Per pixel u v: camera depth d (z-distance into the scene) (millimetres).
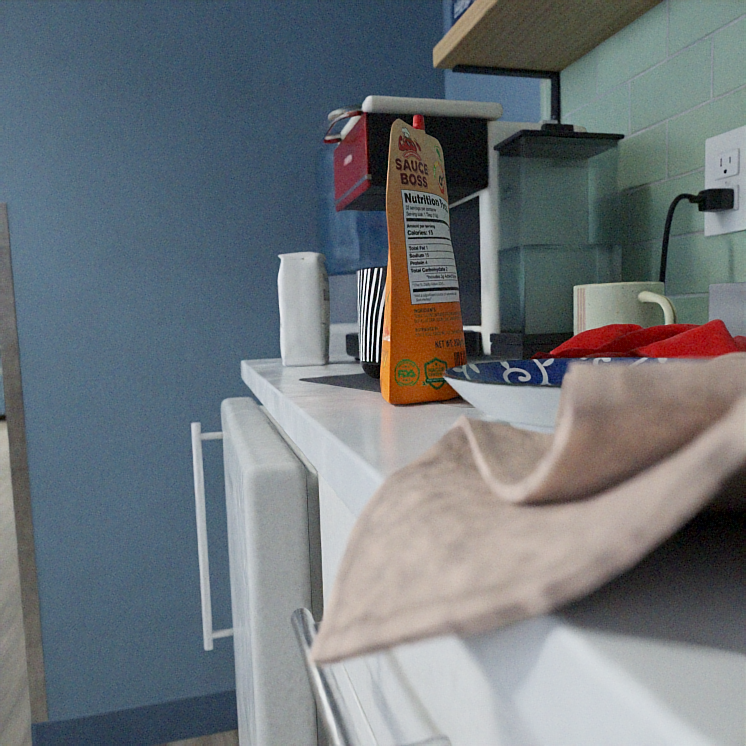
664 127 835
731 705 99
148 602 1461
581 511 150
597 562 116
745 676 107
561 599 122
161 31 1379
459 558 161
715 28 747
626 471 156
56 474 1390
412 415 398
